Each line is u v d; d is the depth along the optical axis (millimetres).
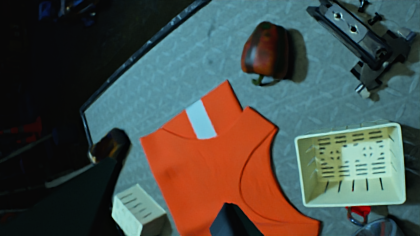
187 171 525
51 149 3674
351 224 344
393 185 274
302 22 351
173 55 519
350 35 259
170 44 520
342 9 259
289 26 365
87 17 2366
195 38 478
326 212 368
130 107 636
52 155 3684
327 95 347
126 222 589
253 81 404
